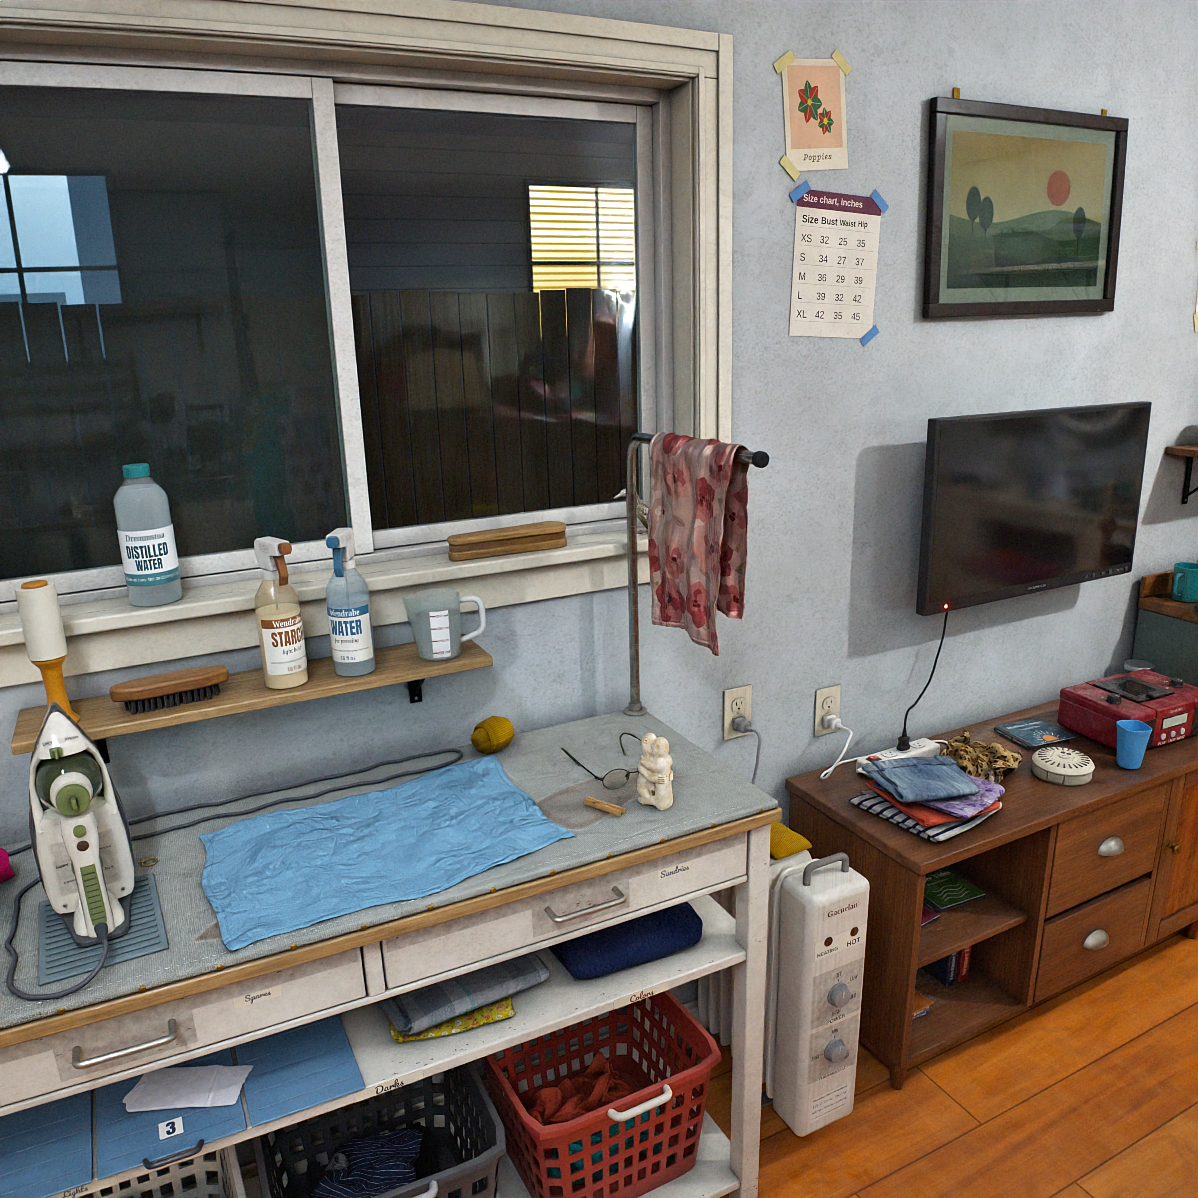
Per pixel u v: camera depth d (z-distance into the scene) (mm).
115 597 1505
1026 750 2221
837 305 1912
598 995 1480
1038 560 2201
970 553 2091
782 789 2164
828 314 1908
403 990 1293
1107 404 2205
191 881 1317
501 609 1740
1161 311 2373
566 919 1343
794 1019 1767
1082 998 2271
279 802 1534
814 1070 1779
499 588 1714
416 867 1336
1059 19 2001
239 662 1550
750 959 1577
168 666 1500
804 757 2171
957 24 1884
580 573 1781
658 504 1621
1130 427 2242
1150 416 2449
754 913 1555
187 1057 1174
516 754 1692
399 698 1691
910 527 2150
